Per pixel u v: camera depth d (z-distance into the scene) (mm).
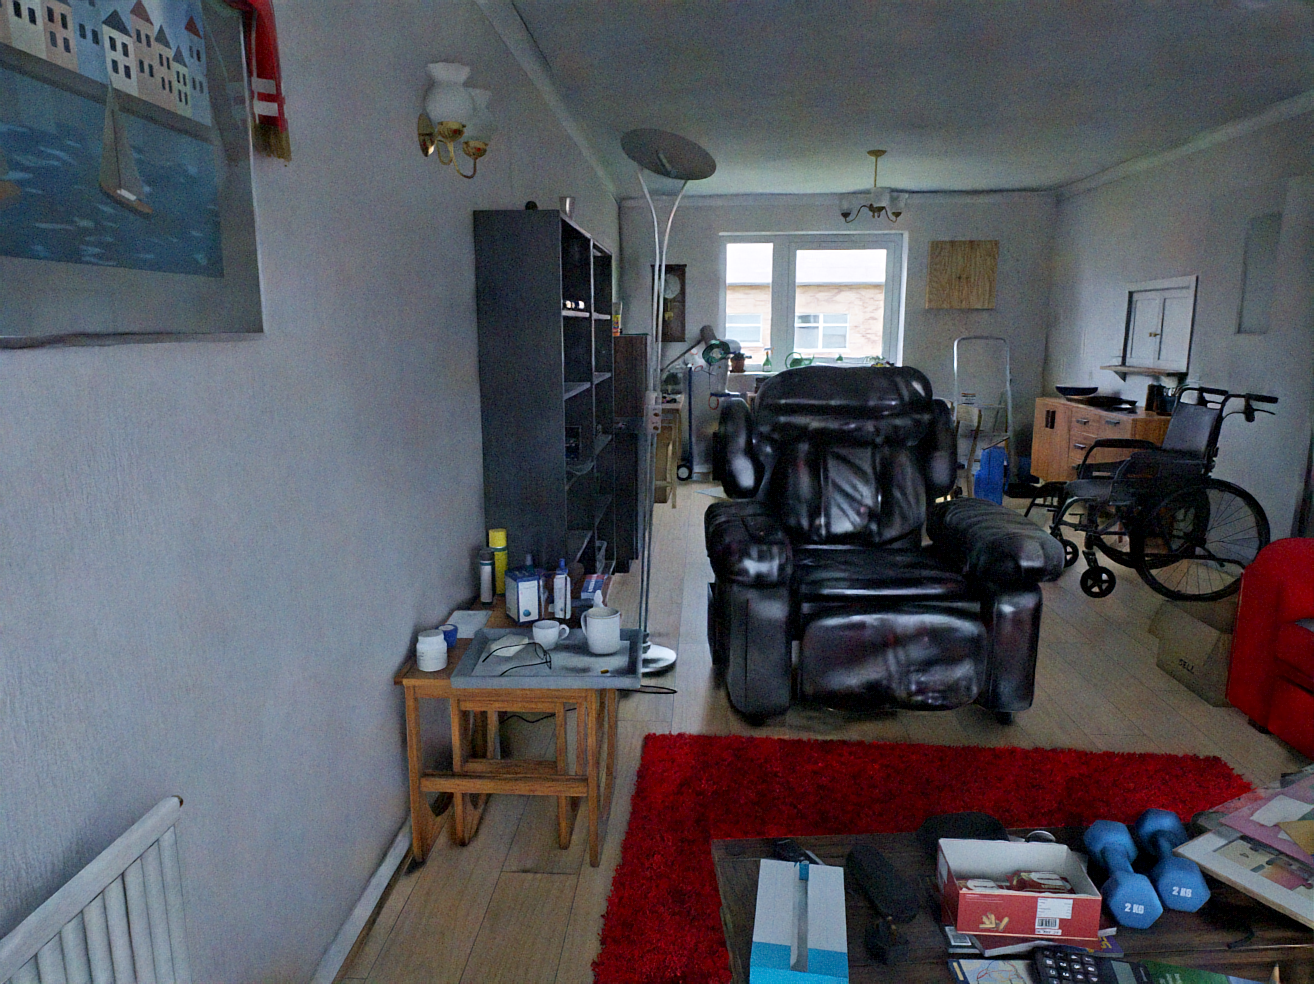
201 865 1312
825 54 3592
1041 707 3036
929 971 1193
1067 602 4190
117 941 990
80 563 1051
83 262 1029
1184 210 5353
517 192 3463
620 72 3838
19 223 933
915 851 1465
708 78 3934
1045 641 3672
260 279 1436
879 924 1245
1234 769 2608
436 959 1831
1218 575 4638
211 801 1337
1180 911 1314
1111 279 6306
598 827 2106
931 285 7391
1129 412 5295
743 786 2456
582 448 3718
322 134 1701
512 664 2092
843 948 1136
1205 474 4094
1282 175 4445
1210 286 4711
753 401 7349
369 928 1920
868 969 1197
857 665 2740
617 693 3160
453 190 2586
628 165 6042
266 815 1507
